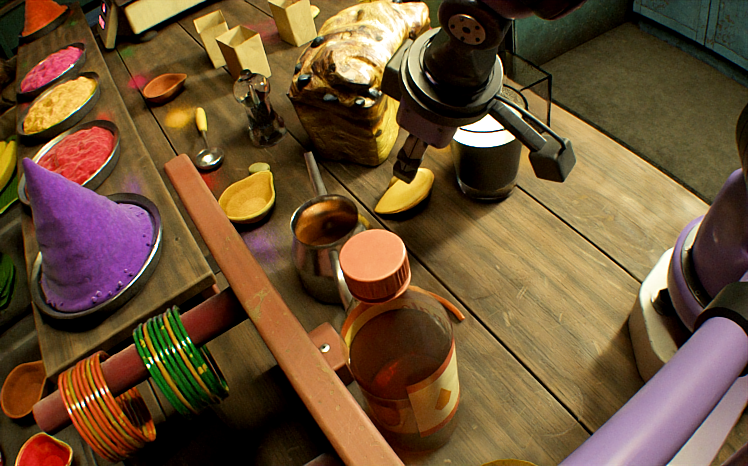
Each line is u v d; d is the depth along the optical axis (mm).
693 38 1808
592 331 438
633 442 99
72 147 561
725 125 1619
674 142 1601
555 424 392
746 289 124
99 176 539
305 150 657
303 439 419
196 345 294
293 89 555
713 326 120
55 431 266
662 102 1739
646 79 1838
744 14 1521
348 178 611
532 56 1922
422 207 563
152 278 444
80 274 405
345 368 426
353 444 173
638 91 1797
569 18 1910
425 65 331
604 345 428
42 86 725
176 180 281
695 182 1477
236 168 658
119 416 266
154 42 978
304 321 494
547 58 1978
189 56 897
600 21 2027
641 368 396
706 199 1425
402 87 348
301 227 508
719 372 109
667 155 1568
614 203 524
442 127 356
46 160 563
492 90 338
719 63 1798
